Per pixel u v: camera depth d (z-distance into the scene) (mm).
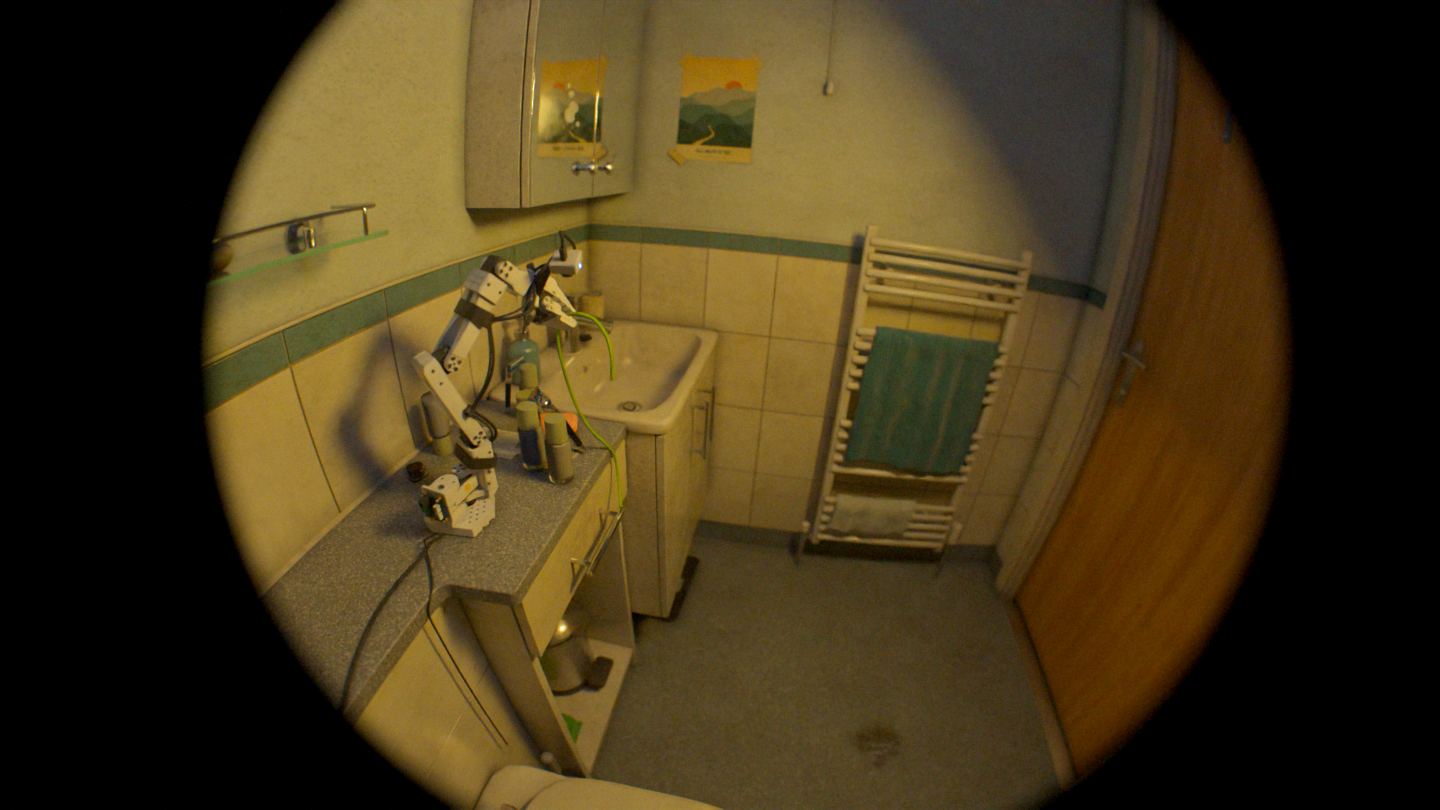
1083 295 1274
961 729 1031
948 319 1358
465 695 533
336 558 473
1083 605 1096
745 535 1743
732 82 1184
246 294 374
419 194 666
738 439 1585
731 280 1390
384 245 609
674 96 1213
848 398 1392
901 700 1142
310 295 479
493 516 614
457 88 688
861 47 1110
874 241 1207
